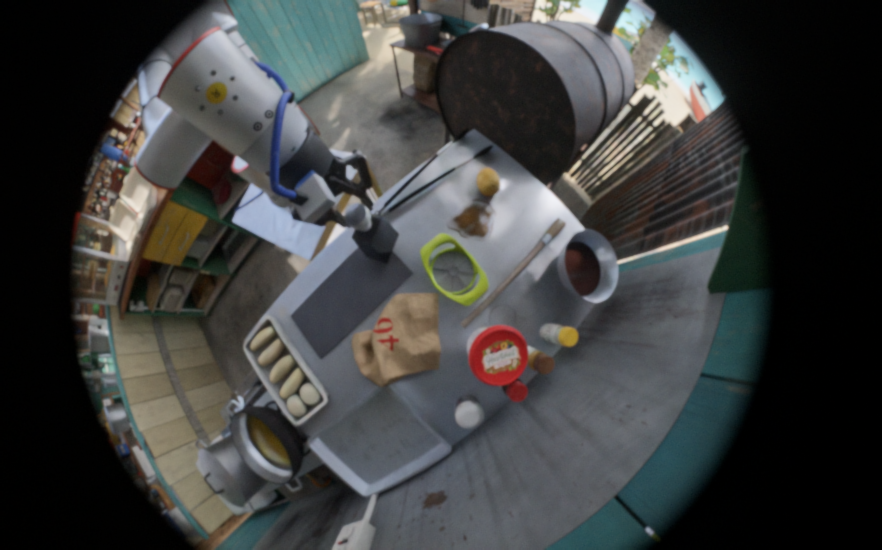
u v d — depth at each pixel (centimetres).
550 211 47.8
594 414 21.0
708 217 18.1
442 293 46.9
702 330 12.2
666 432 9.5
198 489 44.8
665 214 36.2
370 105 162.5
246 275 147.1
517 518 14.7
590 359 31.3
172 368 87.4
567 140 42.0
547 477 18.0
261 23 67.1
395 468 41.4
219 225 108.9
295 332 48.0
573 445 19.6
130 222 50.6
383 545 19.6
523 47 28.3
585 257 42.6
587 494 11.6
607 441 15.7
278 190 13.2
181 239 79.7
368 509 31.1
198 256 105.0
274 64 113.3
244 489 33.3
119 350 47.4
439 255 47.6
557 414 27.4
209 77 6.1
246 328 140.9
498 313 45.5
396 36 187.5
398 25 195.5
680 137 41.1
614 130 77.5
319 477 57.8
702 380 9.0
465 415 37.2
